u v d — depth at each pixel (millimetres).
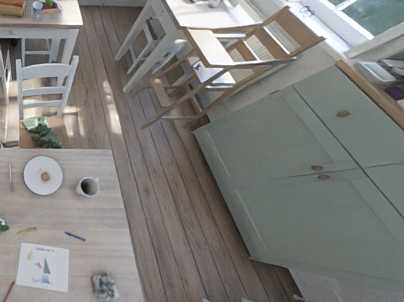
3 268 583
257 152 1216
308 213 997
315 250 973
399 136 752
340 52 1036
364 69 839
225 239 1320
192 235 1324
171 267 1234
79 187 613
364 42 970
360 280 839
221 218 1382
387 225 777
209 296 1171
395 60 853
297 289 1201
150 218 1367
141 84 1959
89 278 578
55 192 693
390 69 835
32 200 677
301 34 950
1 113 1740
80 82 1945
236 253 1283
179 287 1187
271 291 1192
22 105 1052
